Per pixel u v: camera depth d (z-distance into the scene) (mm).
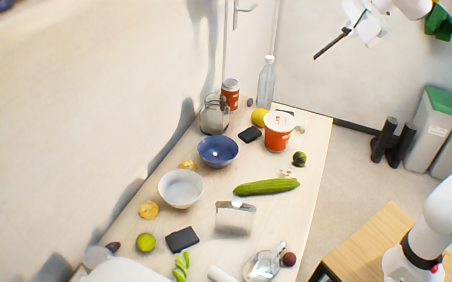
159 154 900
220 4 1012
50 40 422
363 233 878
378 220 915
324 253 1437
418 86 1826
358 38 1835
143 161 819
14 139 405
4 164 394
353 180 1831
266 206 797
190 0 808
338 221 1590
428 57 1686
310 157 949
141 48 666
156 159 890
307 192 837
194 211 778
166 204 792
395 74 1858
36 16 208
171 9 733
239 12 1226
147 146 819
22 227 451
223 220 701
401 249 721
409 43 1698
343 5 895
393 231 878
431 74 1737
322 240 1497
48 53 426
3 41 186
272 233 732
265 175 885
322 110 2259
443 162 1742
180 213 771
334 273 778
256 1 1412
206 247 697
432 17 1434
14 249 437
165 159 923
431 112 1600
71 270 610
